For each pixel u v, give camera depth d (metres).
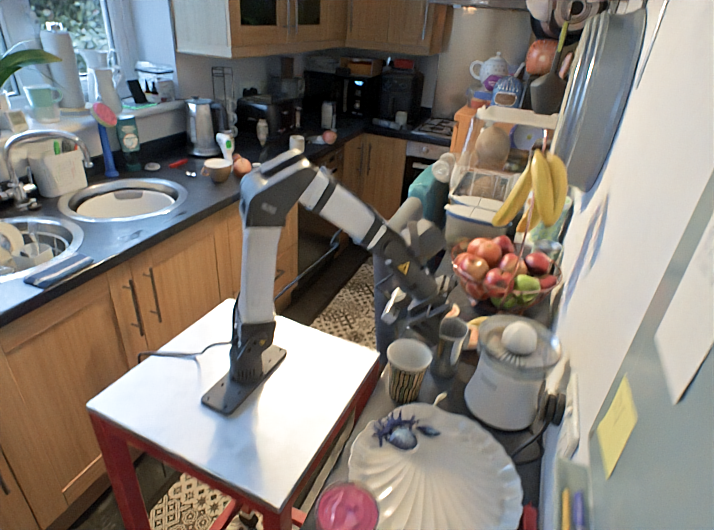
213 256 1.836
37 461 1.286
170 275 1.624
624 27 0.974
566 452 0.643
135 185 1.887
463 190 1.835
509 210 1.075
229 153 2.011
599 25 0.997
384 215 3.264
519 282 1.138
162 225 1.532
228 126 2.221
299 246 2.549
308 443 0.772
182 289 1.705
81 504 1.552
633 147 0.770
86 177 1.855
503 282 1.124
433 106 3.371
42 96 1.673
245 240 0.737
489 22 2.998
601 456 0.489
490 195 1.710
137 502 0.963
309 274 2.784
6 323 1.087
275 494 0.688
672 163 0.538
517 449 0.784
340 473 0.774
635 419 0.419
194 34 2.080
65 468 1.392
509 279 1.128
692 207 0.440
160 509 1.599
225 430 0.784
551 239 1.420
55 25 1.705
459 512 0.714
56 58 1.672
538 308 1.263
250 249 0.740
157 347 1.646
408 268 0.878
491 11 2.967
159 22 2.104
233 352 0.851
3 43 1.702
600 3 1.730
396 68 3.085
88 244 1.384
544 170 0.915
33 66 1.795
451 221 1.756
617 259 0.679
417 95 3.134
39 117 1.704
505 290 1.108
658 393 0.385
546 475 0.776
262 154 2.295
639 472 0.381
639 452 0.392
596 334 0.686
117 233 1.459
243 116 2.496
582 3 1.751
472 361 1.050
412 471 0.772
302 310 2.704
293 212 2.391
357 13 2.993
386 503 0.719
